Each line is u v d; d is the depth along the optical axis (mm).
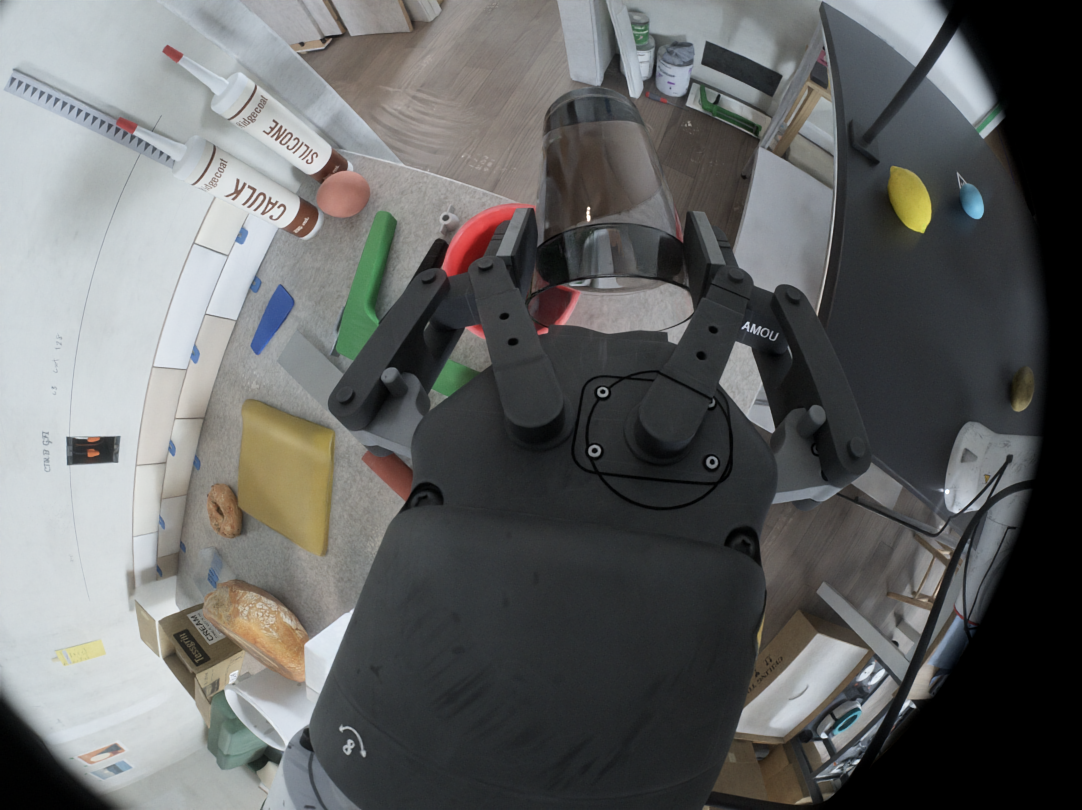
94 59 132
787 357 81
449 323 122
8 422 171
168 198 309
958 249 153
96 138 188
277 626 318
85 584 291
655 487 57
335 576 383
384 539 52
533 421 64
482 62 1477
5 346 159
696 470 56
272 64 312
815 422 51
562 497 61
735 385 270
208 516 482
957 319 160
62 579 241
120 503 372
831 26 236
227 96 241
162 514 458
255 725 283
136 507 398
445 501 66
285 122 314
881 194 236
